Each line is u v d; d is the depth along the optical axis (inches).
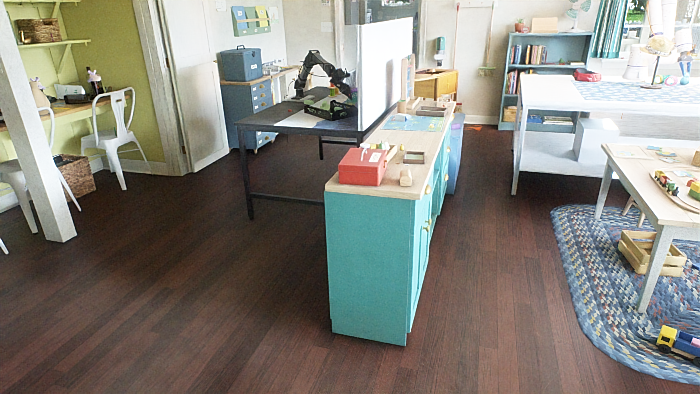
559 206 132.06
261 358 78.09
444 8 208.63
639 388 70.22
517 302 90.84
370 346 80.16
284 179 158.75
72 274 104.63
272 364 76.71
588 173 132.27
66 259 111.04
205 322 87.42
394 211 69.58
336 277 78.25
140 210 137.12
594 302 89.98
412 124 105.09
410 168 77.39
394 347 79.78
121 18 145.79
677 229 78.60
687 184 89.64
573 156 146.88
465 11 206.53
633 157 106.03
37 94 126.84
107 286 99.70
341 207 72.15
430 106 123.36
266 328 85.34
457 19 206.74
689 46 138.56
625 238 105.15
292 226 124.65
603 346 78.65
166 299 94.68
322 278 100.51
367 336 81.64
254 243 116.19
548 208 131.40
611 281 96.45
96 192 151.64
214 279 101.21
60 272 105.56
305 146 195.51
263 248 113.67
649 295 84.81
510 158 173.90
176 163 162.46
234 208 136.80
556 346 79.08
